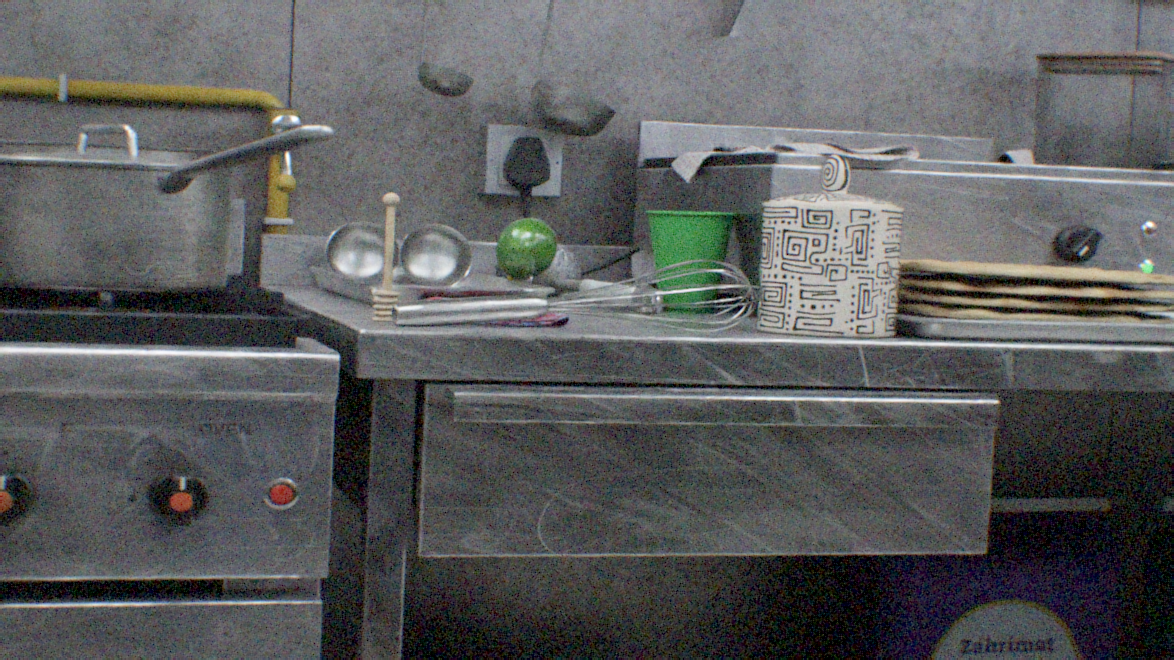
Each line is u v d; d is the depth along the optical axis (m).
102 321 1.407
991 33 2.371
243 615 1.399
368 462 1.486
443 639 2.258
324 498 1.415
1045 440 2.430
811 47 2.315
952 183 1.842
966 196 1.846
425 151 2.210
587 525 1.519
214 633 1.395
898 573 2.118
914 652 2.126
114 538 1.380
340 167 2.188
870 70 2.336
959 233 1.847
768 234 1.597
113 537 1.380
